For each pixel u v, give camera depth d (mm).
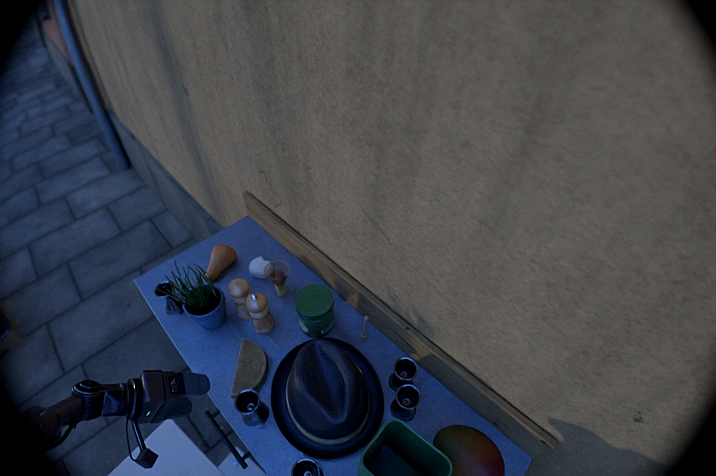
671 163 291
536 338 532
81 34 2043
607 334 433
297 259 1046
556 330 495
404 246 661
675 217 310
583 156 351
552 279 457
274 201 1005
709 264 302
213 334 859
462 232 534
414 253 650
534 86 352
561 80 329
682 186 293
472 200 489
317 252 938
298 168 803
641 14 251
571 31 299
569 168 369
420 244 623
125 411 500
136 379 536
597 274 404
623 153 320
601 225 372
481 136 428
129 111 1931
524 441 664
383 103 516
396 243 675
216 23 739
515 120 386
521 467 662
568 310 462
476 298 589
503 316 563
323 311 797
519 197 433
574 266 423
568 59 314
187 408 618
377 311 837
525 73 351
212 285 798
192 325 874
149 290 943
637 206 334
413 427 722
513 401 661
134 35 1203
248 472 1312
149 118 1632
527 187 418
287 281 987
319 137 680
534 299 497
